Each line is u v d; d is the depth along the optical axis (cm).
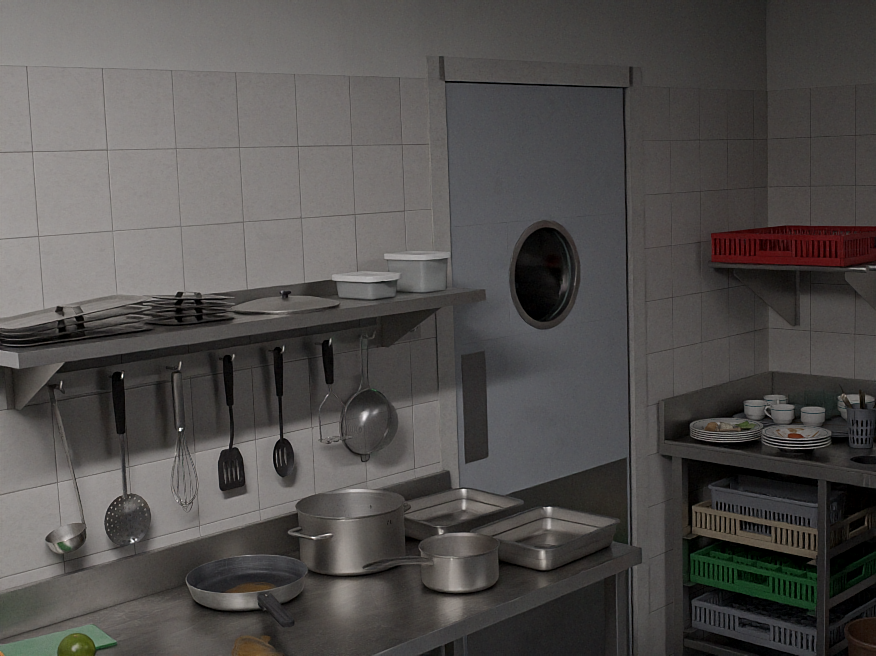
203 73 295.1
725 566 429.7
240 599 275.2
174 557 295.4
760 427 428.4
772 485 441.5
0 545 266.7
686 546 438.8
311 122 319.1
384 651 253.0
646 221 423.3
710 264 444.9
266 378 314.3
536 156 381.3
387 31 335.2
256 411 312.7
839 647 416.2
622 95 409.5
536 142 380.8
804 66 460.2
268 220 311.6
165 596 289.9
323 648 255.0
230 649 256.1
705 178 446.9
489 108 365.2
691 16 434.4
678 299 439.7
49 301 271.1
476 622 272.0
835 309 463.0
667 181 430.4
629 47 410.5
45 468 273.0
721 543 451.6
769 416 449.3
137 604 285.0
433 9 346.7
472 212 363.0
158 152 288.0
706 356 454.7
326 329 327.1
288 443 316.4
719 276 457.3
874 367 454.7
